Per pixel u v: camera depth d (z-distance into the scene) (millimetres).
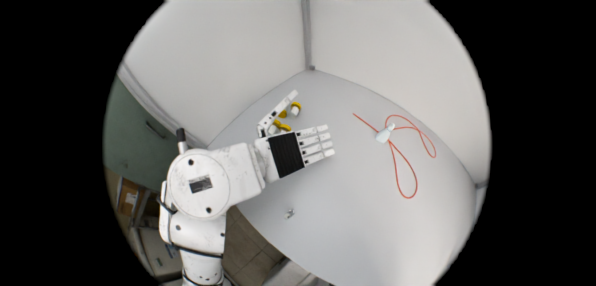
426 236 145
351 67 481
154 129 239
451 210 138
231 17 180
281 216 267
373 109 429
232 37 239
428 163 272
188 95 244
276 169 183
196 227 83
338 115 421
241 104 455
